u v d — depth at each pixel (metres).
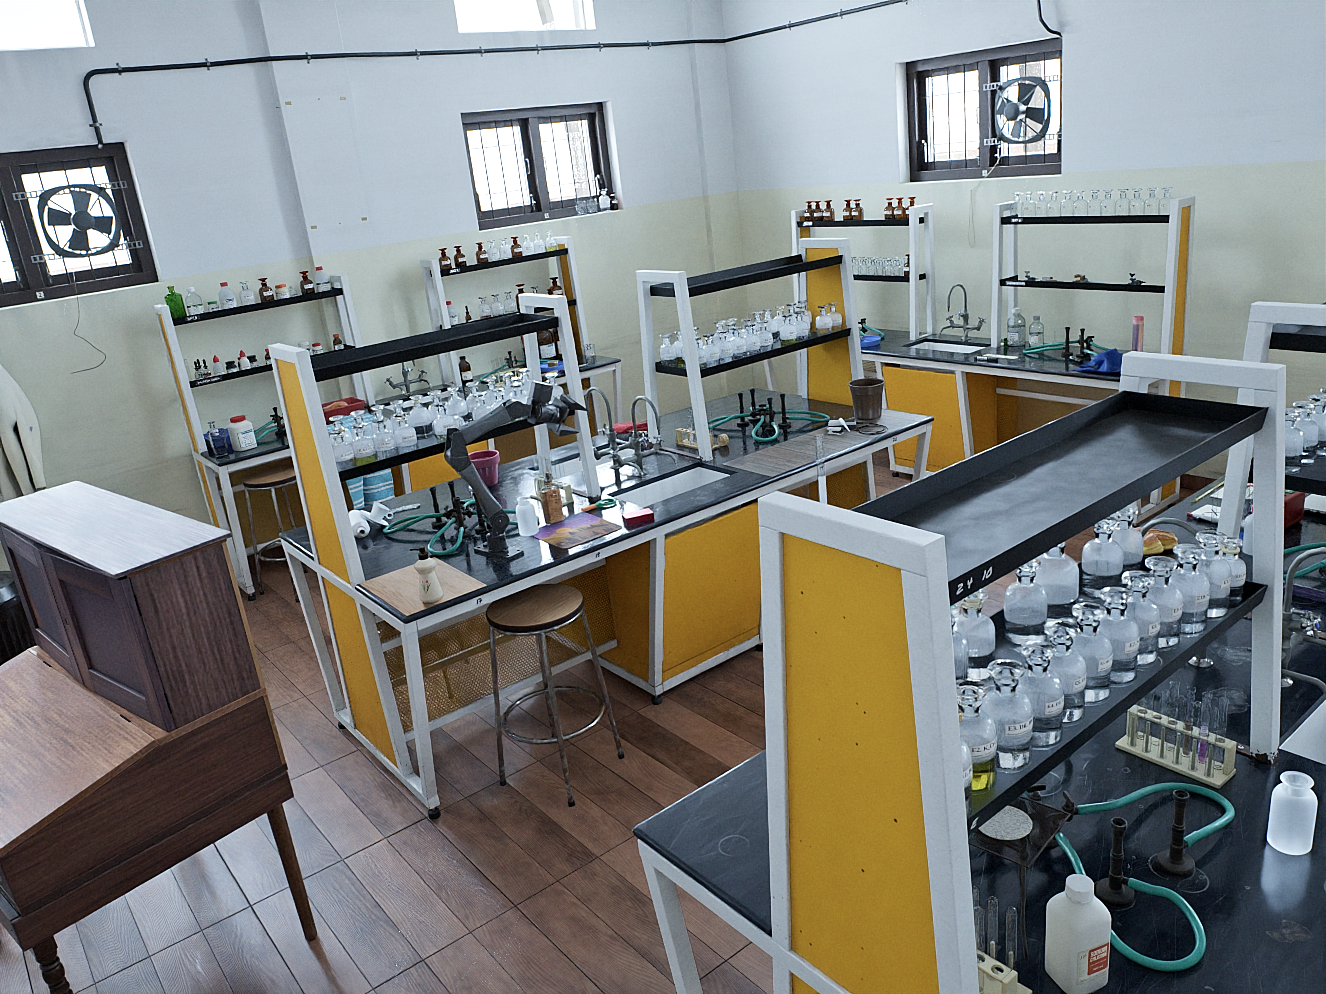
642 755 3.618
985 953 1.560
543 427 4.036
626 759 3.605
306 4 5.409
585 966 2.692
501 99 6.290
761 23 6.889
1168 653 1.694
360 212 5.815
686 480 4.151
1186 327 4.920
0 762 2.496
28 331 4.948
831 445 4.187
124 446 5.324
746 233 7.600
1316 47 4.400
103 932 3.012
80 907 2.336
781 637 1.416
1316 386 4.804
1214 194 4.921
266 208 5.544
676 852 1.870
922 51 5.973
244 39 5.307
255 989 2.733
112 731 2.499
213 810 2.558
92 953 2.929
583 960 2.713
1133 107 5.107
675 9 6.966
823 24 6.483
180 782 2.481
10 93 4.713
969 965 1.329
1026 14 5.406
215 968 2.824
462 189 6.244
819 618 1.349
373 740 3.699
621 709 3.935
